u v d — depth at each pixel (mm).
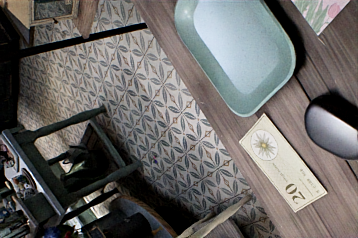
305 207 444
